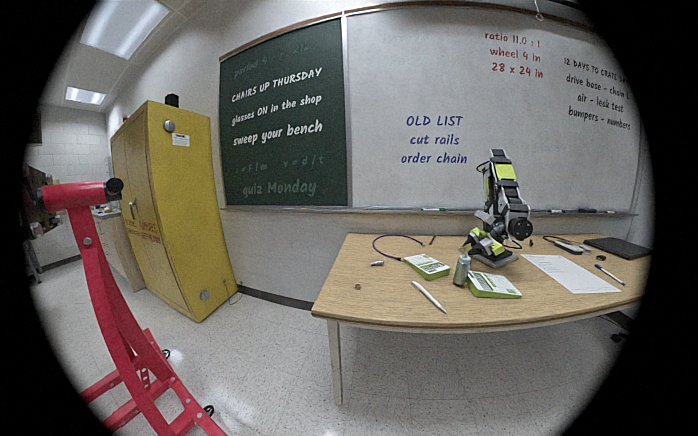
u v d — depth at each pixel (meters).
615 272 0.227
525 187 0.636
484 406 0.405
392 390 0.581
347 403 0.540
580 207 0.542
